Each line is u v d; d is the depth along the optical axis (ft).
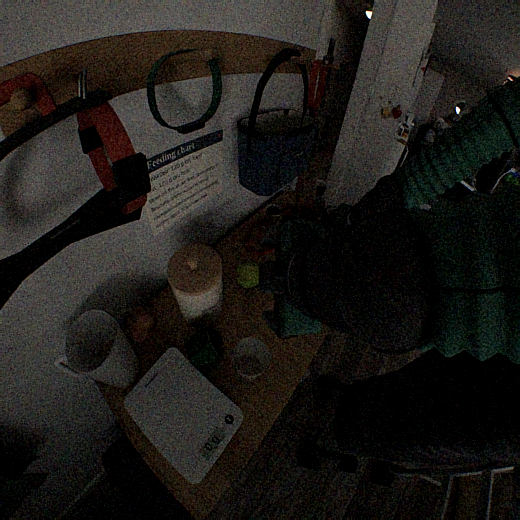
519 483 0.780
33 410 0.873
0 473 0.508
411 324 0.272
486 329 0.166
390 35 3.447
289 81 1.868
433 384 1.347
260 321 1.729
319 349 4.319
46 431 1.010
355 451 2.191
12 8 0.224
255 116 1.357
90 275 1.108
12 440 0.697
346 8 8.673
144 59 0.753
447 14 4.014
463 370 1.244
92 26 0.498
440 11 4.108
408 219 0.310
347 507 2.421
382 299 0.287
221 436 1.113
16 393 0.730
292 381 1.460
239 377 1.425
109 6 0.498
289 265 0.657
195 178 1.562
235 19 1.039
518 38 2.485
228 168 1.843
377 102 4.556
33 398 0.866
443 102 12.749
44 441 0.996
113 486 2.045
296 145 1.658
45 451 1.014
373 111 4.745
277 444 3.084
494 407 0.833
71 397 1.224
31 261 0.500
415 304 0.263
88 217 0.689
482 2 2.341
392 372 2.116
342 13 9.525
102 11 0.490
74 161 0.756
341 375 4.006
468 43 5.061
